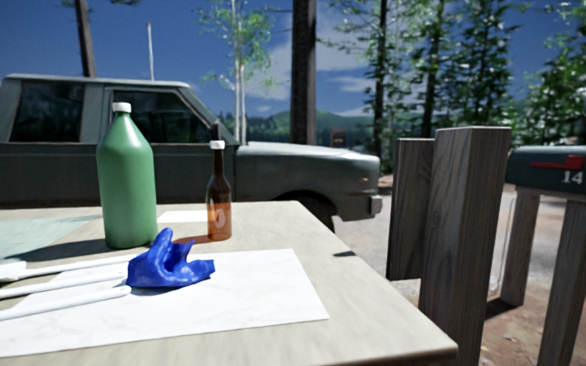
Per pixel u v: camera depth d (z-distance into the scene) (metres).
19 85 2.092
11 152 2.004
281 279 0.420
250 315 0.329
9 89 2.073
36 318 0.322
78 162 2.089
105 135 0.521
